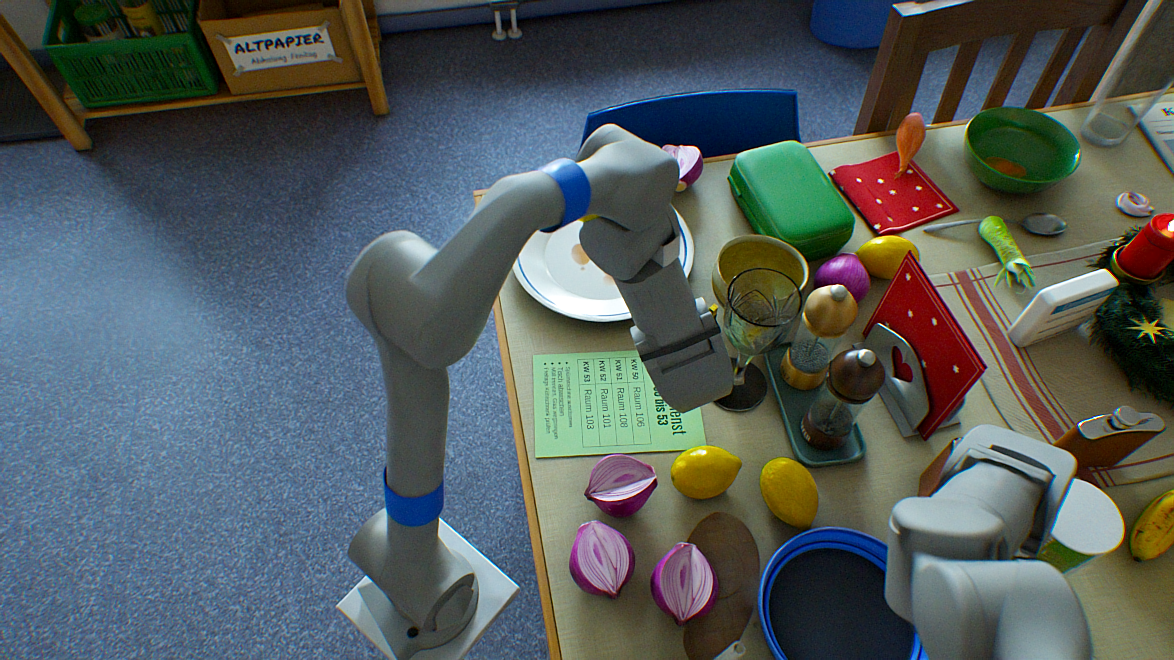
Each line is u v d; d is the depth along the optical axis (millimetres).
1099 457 916
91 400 1824
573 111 2381
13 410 1809
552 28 2597
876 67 1218
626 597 856
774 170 1124
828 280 1039
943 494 571
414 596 711
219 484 1713
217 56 2154
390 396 553
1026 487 601
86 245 2075
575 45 2550
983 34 1219
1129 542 884
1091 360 1026
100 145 2278
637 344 782
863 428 971
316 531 1657
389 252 487
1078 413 984
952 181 1202
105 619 1558
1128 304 998
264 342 1915
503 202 501
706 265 1111
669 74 2476
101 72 2292
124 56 2286
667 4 2671
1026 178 1198
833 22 2492
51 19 2117
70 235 2093
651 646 829
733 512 910
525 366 1016
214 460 1744
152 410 1811
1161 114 1273
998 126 1222
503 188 509
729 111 1248
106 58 2270
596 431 963
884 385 1001
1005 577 448
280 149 2277
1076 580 872
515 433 964
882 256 1057
